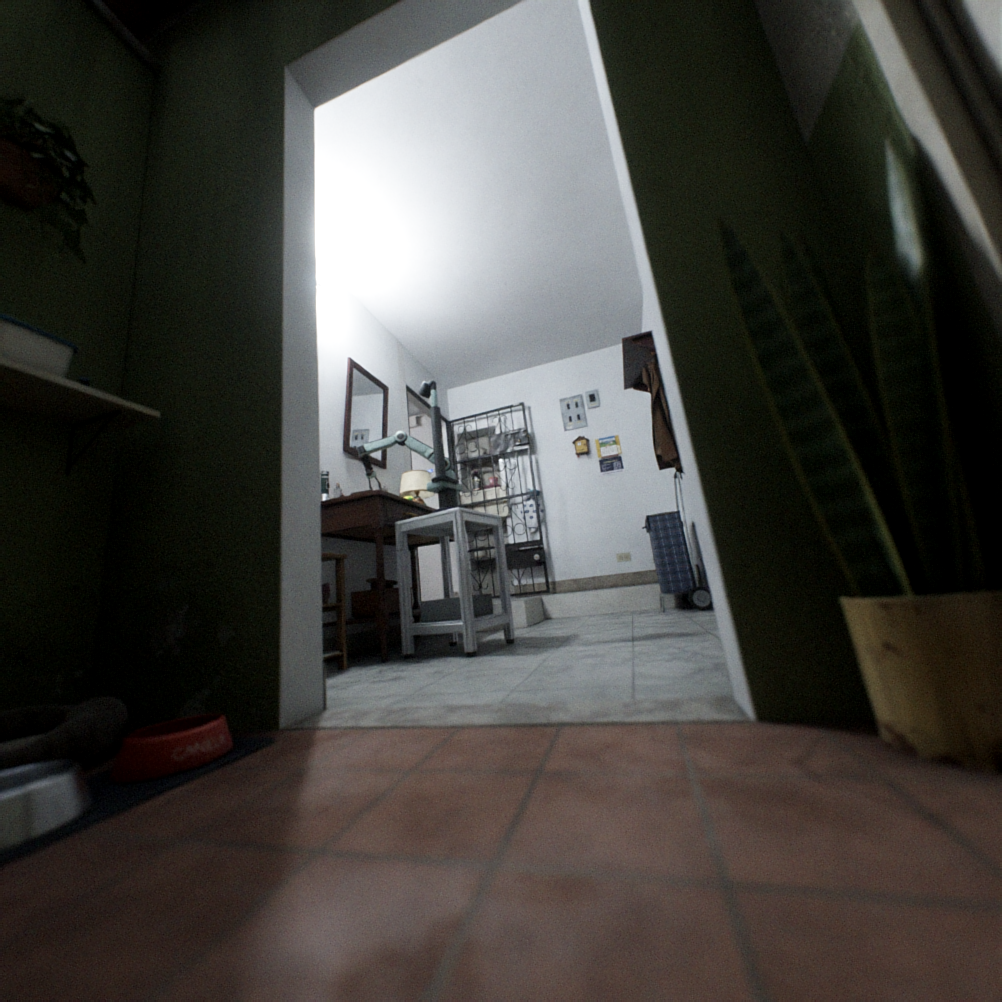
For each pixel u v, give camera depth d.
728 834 0.402
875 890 0.316
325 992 0.283
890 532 0.569
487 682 1.208
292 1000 0.279
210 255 1.356
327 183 2.191
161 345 1.348
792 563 0.706
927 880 0.320
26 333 0.974
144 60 1.633
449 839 0.445
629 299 3.370
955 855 0.343
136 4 1.690
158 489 1.225
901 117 0.597
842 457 0.582
